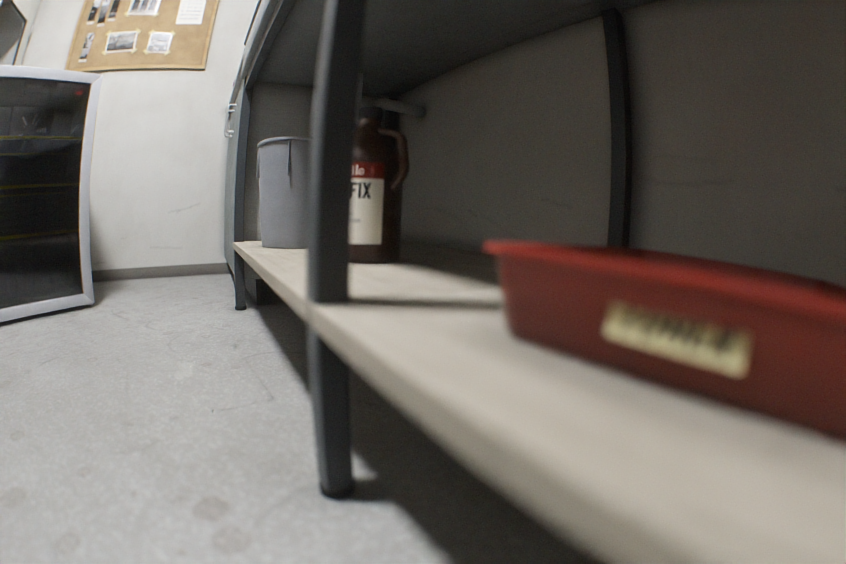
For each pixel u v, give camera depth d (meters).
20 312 0.691
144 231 1.502
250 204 1.096
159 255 1.569
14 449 0.251
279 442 0.442
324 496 0.349
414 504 0.348
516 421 0.133
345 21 0.261
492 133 0.893
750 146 0.382
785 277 0.264
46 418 0.344
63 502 0.220
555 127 0.725
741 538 0.054
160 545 0.227
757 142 0.370
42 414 0.348
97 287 1.267
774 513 0.057
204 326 0.897
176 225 1.594
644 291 0.153
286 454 0.417
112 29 1.107
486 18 0.637
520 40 0.749
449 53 0.839
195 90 1.487
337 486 0.346
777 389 0.100
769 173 0.362
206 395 0.537
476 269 0.593
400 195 0.616
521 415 0.137
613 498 0.084
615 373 0.177
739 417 0.115
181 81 1.431
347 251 0.309
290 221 0.822
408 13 0.638
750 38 0.322
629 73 0.547
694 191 0.486
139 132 1.377
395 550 0.281
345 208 0.301
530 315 0.217
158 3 1.203
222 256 1.763
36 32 0.828
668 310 0.144
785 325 0.096
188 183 1.587
